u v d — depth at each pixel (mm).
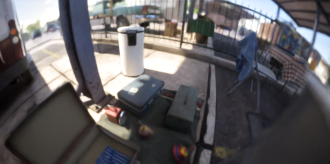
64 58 1871
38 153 261
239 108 983
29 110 247
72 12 430
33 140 255
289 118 100
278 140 103
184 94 869
